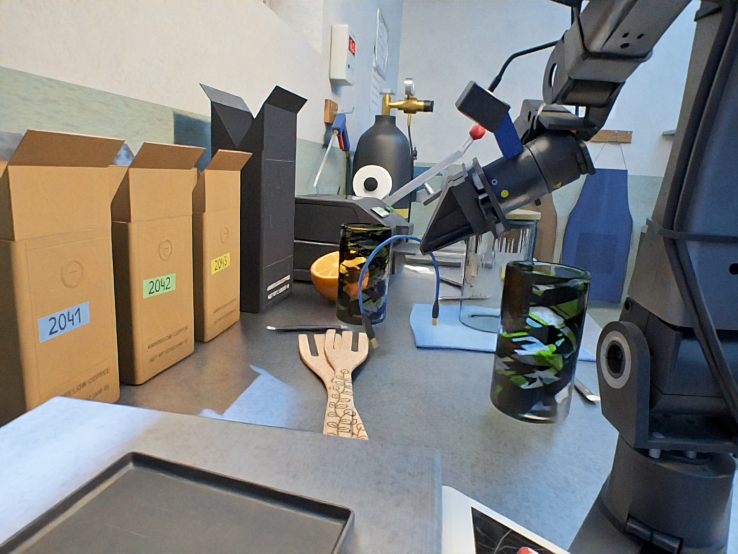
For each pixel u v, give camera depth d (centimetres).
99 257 39.3
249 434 24.6
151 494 19.3
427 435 41.0
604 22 37.2
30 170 32.0
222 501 19.2
